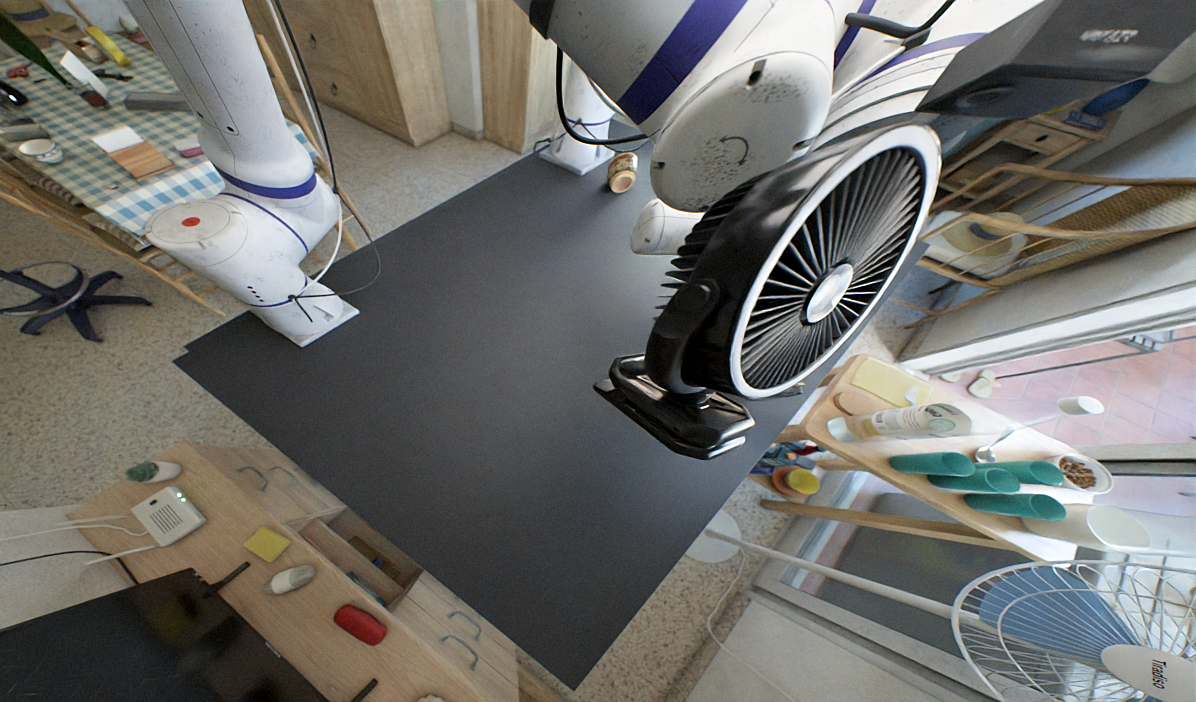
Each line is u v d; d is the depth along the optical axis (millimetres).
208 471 899
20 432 1414
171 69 350
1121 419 1561
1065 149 1652
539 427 670
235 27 325
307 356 722
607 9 163
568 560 575
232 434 1432
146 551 819
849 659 831
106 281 1684
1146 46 134
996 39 149
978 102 165
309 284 632
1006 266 1306
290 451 639
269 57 1082
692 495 623
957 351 1446
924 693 692
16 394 1481
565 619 540
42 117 1108
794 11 171
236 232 478
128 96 1122
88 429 1426
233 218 481
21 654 465
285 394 685
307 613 775
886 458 718
